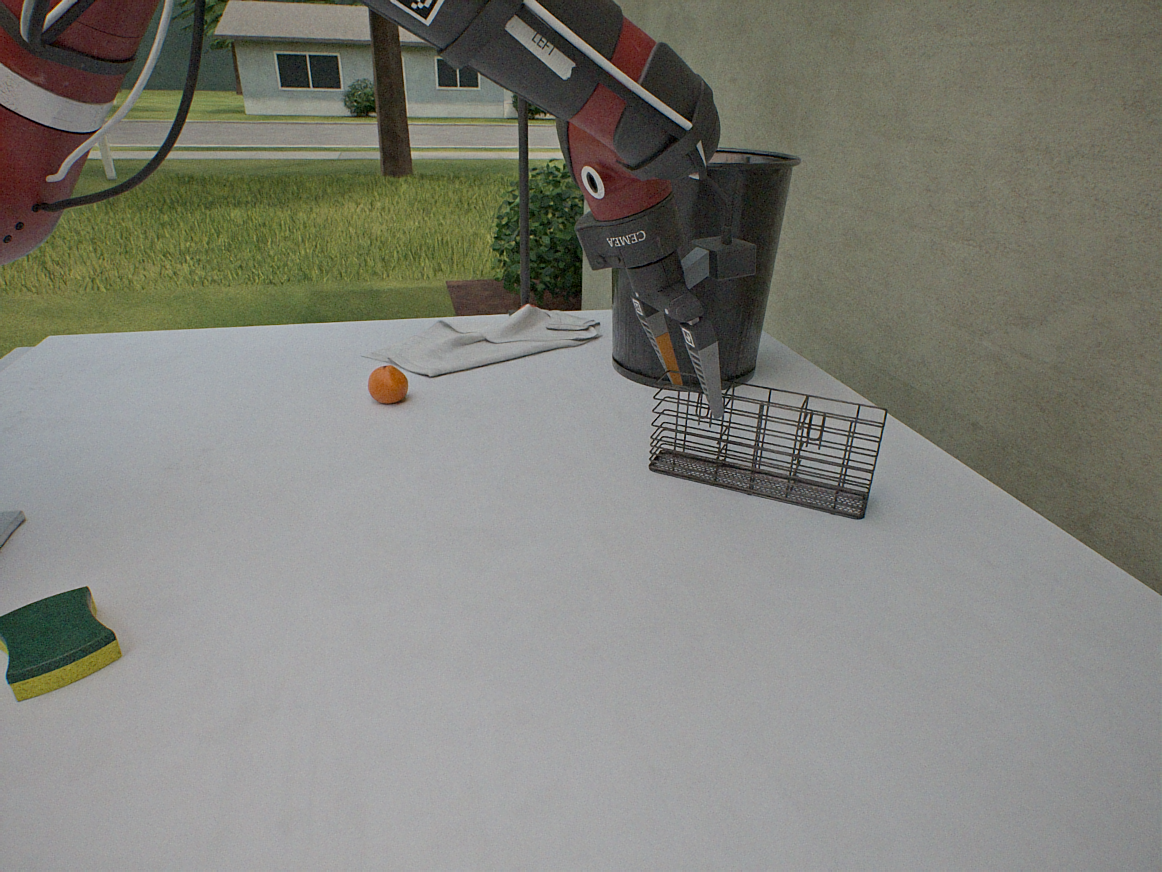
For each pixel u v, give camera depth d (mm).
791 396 1106
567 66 489
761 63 1897
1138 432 999
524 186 1321
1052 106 1084
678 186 974
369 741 512
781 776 493
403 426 979
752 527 773
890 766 502
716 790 482
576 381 1142
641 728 527
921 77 1341
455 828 454
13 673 527
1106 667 595
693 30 2285
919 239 1383
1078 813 473
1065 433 1111
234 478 843
